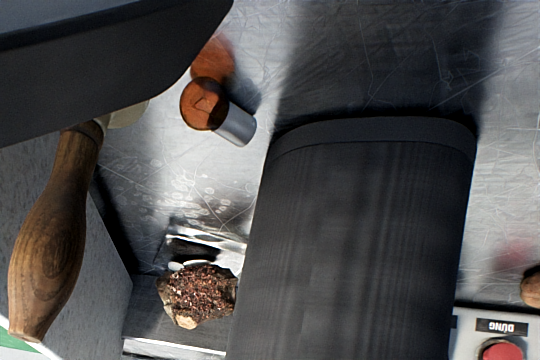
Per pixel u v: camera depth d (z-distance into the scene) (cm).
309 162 25.3
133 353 55.5
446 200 23.7
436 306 22.7
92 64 6.5
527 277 36.6
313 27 21.5
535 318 41.8
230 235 39.4
